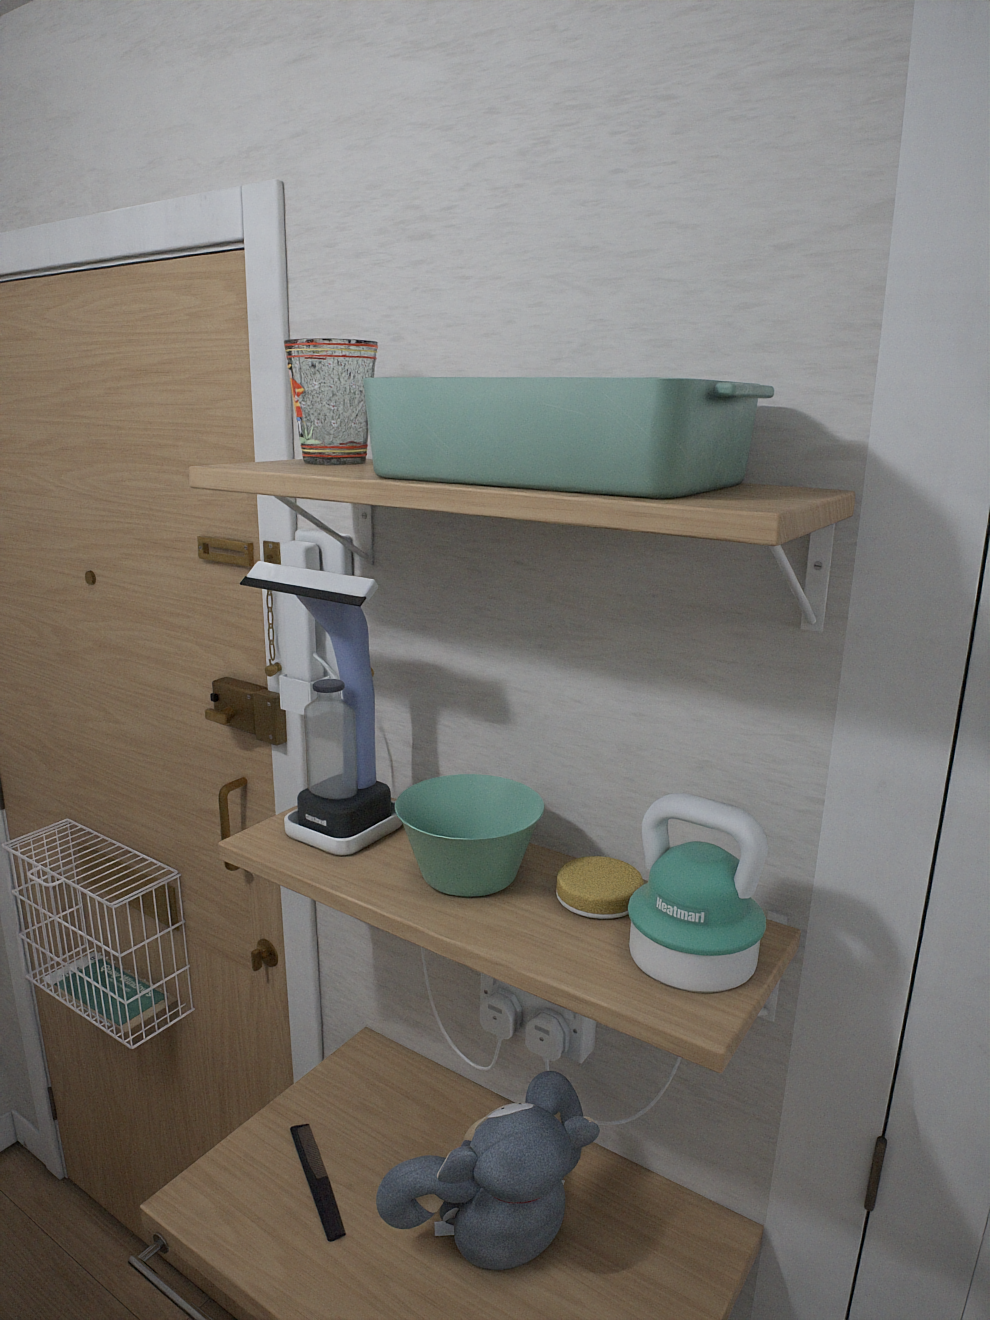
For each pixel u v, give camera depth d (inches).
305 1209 39.65
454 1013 47.38
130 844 62.25
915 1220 35.16
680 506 24.36
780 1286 39.42
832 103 28.06
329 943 52.03
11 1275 73.24
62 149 49.97
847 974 34.40
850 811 32.94
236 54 41.31
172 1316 70.41
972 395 27.75
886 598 30.58
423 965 46.42
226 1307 70.66
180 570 52.19
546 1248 37.95
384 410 29.80
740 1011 29.34
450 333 38.11
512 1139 34.26
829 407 30.24
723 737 35.17
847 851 33.33
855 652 31.58
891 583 30.38
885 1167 35.41
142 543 53.71
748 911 30.96
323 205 40.40
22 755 68.48
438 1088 47.04
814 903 34.53
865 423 29.71
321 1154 42.67
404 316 39.25
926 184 27.13
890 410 29.19
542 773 40.56
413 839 35.52
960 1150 33.48
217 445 48.01
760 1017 36.99
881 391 29.21
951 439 28.37
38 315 54.75
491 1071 46.79
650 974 30.97
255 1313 35.75
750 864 29.64
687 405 24.74
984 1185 33.23
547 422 26.62
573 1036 41.24
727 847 36.13
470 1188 35.84
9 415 59.04
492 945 32.82
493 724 41.52
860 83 27.48
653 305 32.89
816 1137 36.72
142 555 53.97
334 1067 48.41
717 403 26.49
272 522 46.05
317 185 40.34
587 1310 35.24
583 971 31.38
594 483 26.36
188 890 59.35
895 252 28.05
